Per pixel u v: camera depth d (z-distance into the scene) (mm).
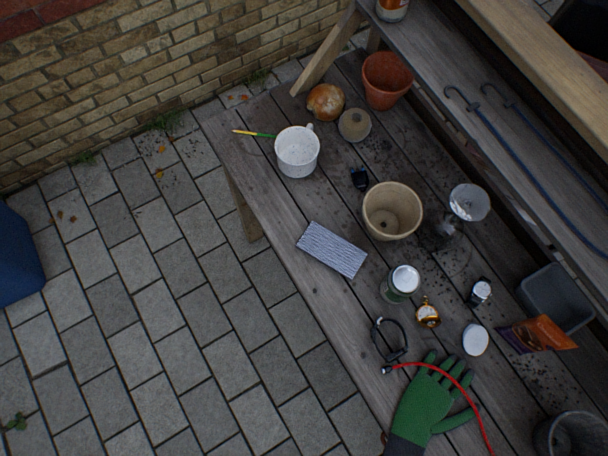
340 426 1685
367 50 1189
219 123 1096
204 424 1673
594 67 1331
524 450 853
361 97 1140
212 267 1893
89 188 2009
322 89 1068
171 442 1648
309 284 958
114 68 1736
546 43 742
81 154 2048
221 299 1844
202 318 1816
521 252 999
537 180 784
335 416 1697
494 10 765
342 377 1749
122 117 1988
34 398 1690
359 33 2376
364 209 910
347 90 1143
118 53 1691
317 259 972
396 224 1006
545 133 819
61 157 1990
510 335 874
